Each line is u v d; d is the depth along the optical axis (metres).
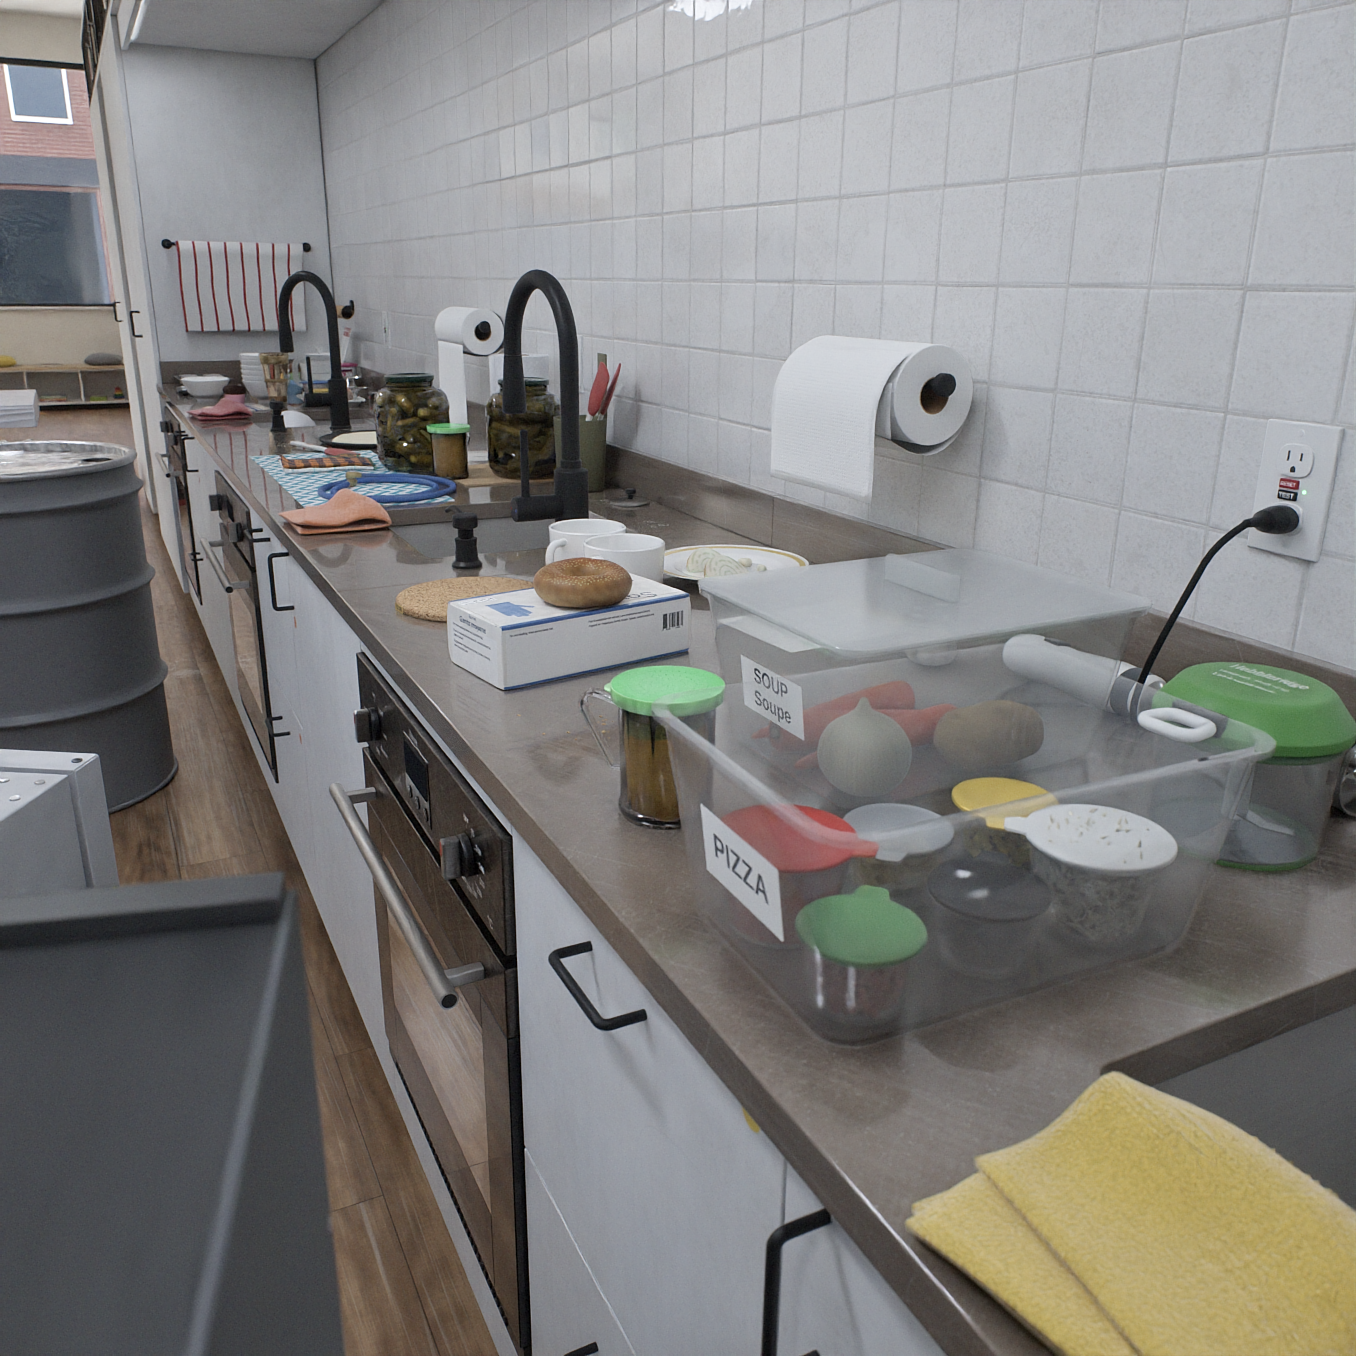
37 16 10.836
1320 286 0.972
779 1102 0.578
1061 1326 0.435
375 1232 1.663
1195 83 1.052
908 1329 0.545
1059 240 1.218
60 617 2.744
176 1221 0.214
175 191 4.180
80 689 2.816
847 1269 0.589
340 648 1.677
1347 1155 0.764
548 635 1.160
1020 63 1.234
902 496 1.512
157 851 2.752
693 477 1.986
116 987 0.284
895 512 1.530
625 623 1.214
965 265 1.350
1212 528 1.098
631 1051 0.827
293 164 4.327
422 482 2.266
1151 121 1.098
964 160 1.328
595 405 2.146
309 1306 0.308
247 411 3.290
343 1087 1.959
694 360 1.969
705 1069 0.715
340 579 1.562
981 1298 0.467
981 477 1.374
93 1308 0.196
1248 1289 0.444
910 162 1.411
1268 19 0.982
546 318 2.551
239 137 4.222
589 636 1.190
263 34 3.834
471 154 2.851
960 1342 0.464
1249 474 1.055
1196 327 1.085
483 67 2.694
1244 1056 0.678
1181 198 1.080
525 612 1.178
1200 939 0.727
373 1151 1.817
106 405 11.716
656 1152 0.809
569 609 1.191
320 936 2.406
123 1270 0.203
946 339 1.396
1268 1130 0.711
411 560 1.673
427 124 3.141
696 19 1.815
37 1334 0.191
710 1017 0.643
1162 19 1.073
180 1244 0.209
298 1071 0.313
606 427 2.211
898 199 1.441
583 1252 0.997
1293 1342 0.426
